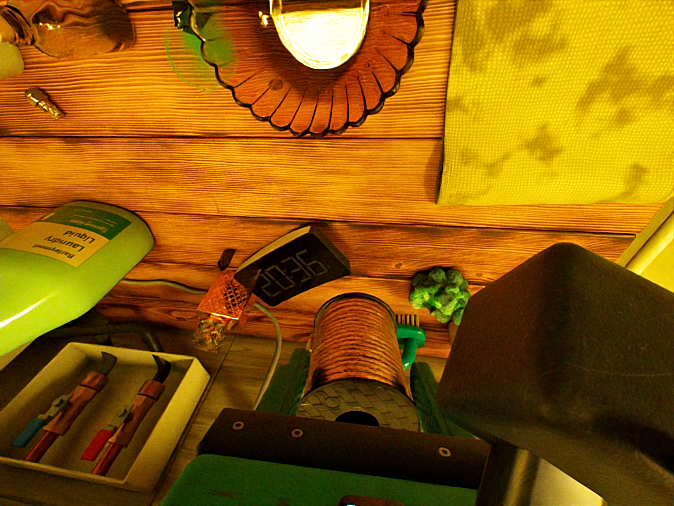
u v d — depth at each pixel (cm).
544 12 19.2
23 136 33.6
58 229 33.3
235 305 39.2
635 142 23.5
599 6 18.7
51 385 47.3
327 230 35.8
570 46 20.3
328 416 17.3
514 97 22.9
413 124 25.9
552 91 22.3
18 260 29.4
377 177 29.9
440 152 27.3
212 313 37.6
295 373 15.6
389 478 8.3
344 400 16.7
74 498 38.8
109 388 49.9
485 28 20.4
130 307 56.1
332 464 8.6
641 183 24.1
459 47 21.4
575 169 24.7
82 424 45.5
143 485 37.0
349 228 35.0
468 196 27.9
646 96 21.5
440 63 22.6
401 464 8.8
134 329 47.1
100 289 33.7
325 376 17.5
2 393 51.7
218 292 40.3
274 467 8.2
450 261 36.2
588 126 23.4
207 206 36.0
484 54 21.3
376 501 7.4
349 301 24.4
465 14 20.1
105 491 39.3
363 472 8.5
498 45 20.8
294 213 34.7
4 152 35.0
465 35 20.9
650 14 18.7
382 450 9.3
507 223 31.3
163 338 57.9
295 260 36.0
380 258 37.6
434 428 13.1
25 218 42.8
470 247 34.3
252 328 54.6
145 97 27.9
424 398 15.1
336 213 33.8
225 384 50.1
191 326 57.7
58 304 29.8
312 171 30.6
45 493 39.4
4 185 38.8
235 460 8.3
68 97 29.1
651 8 18.5
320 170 30.4
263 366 52.3
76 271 31.0
